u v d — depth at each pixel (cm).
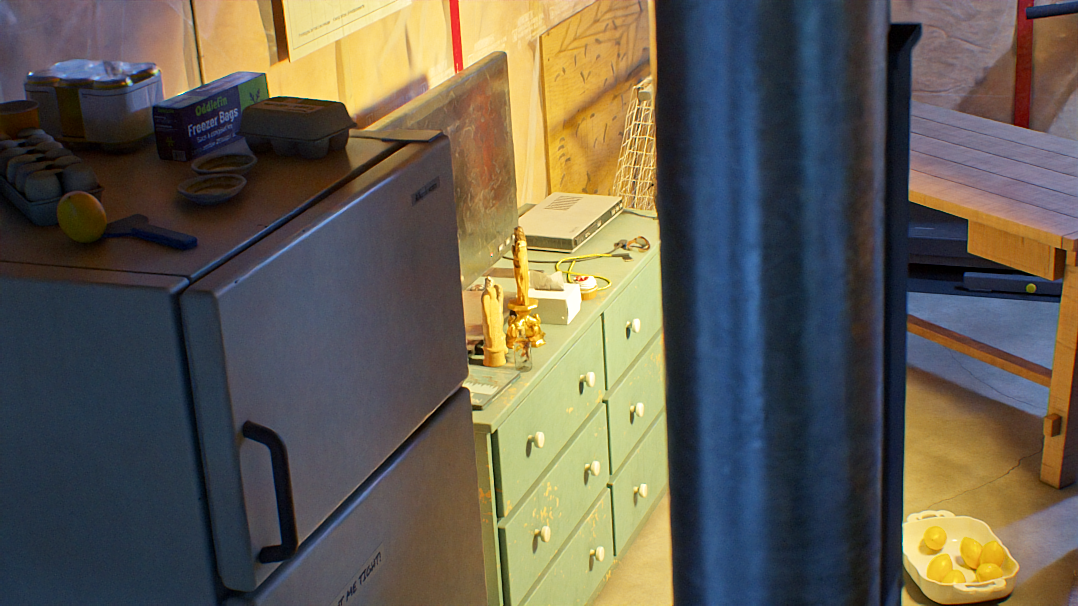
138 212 238.9
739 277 92.5
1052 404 484.0
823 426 95.4
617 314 435.1
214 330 208.3
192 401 215.4
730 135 89.9
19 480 229.0
